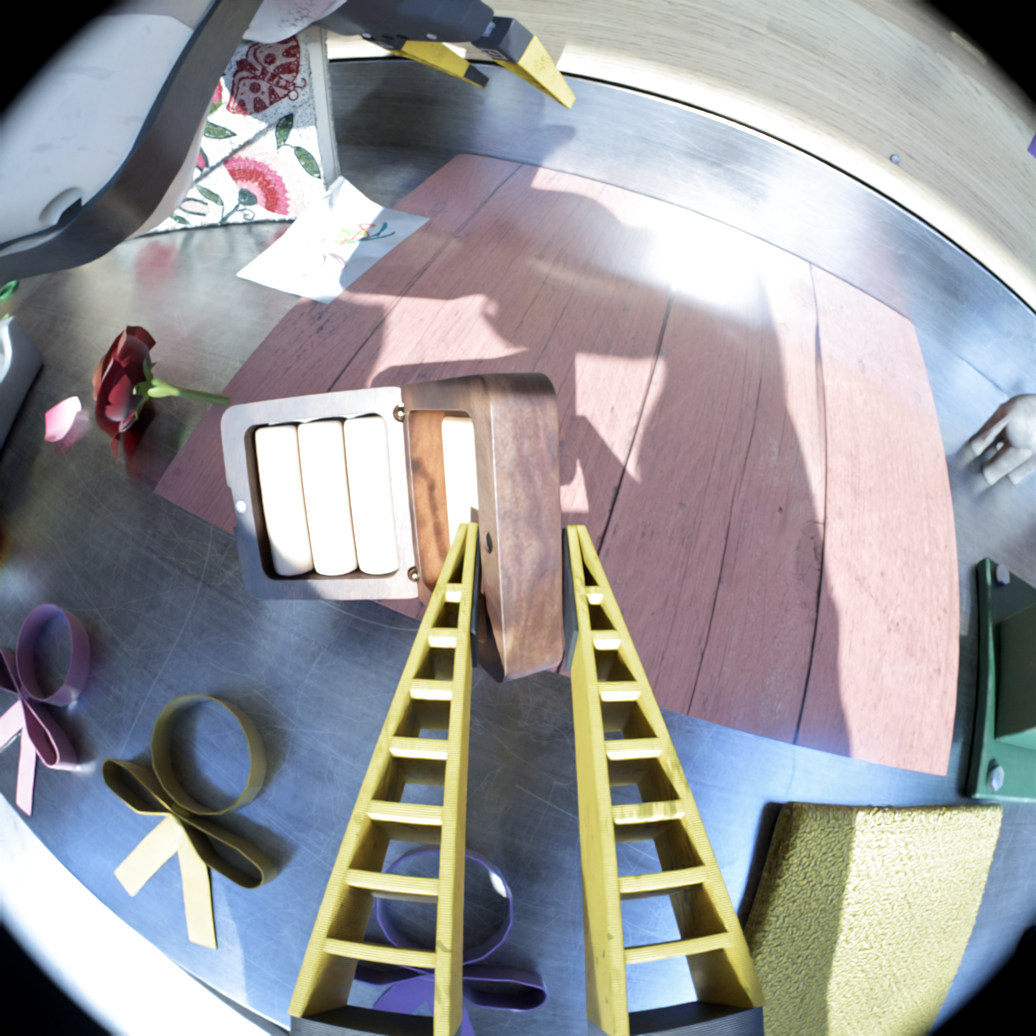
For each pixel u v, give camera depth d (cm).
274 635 19.7
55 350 26.1
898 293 34.3
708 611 21.7
